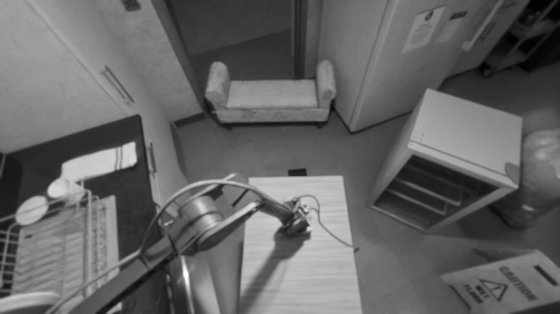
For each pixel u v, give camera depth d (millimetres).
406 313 1566
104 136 1223
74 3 1128
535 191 1532
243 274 852
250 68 2824
